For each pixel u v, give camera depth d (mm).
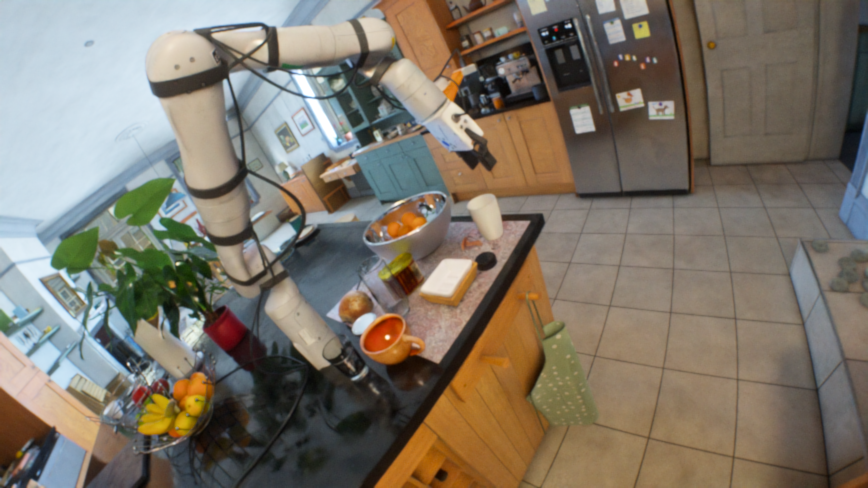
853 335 492
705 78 1644
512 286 737
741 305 1022
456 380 586
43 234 3469
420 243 791
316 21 3482
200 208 390
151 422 562
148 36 1844
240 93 5509
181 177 5660
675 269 1403
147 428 541
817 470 430
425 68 2817
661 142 1664
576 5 1444
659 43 1300
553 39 1674
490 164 611
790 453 518
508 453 848
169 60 229
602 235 1934
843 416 418
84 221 4123
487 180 2972
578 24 1519
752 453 600
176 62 235
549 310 985
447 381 540
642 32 1321
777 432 590
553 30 1636
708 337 1022
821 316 640
